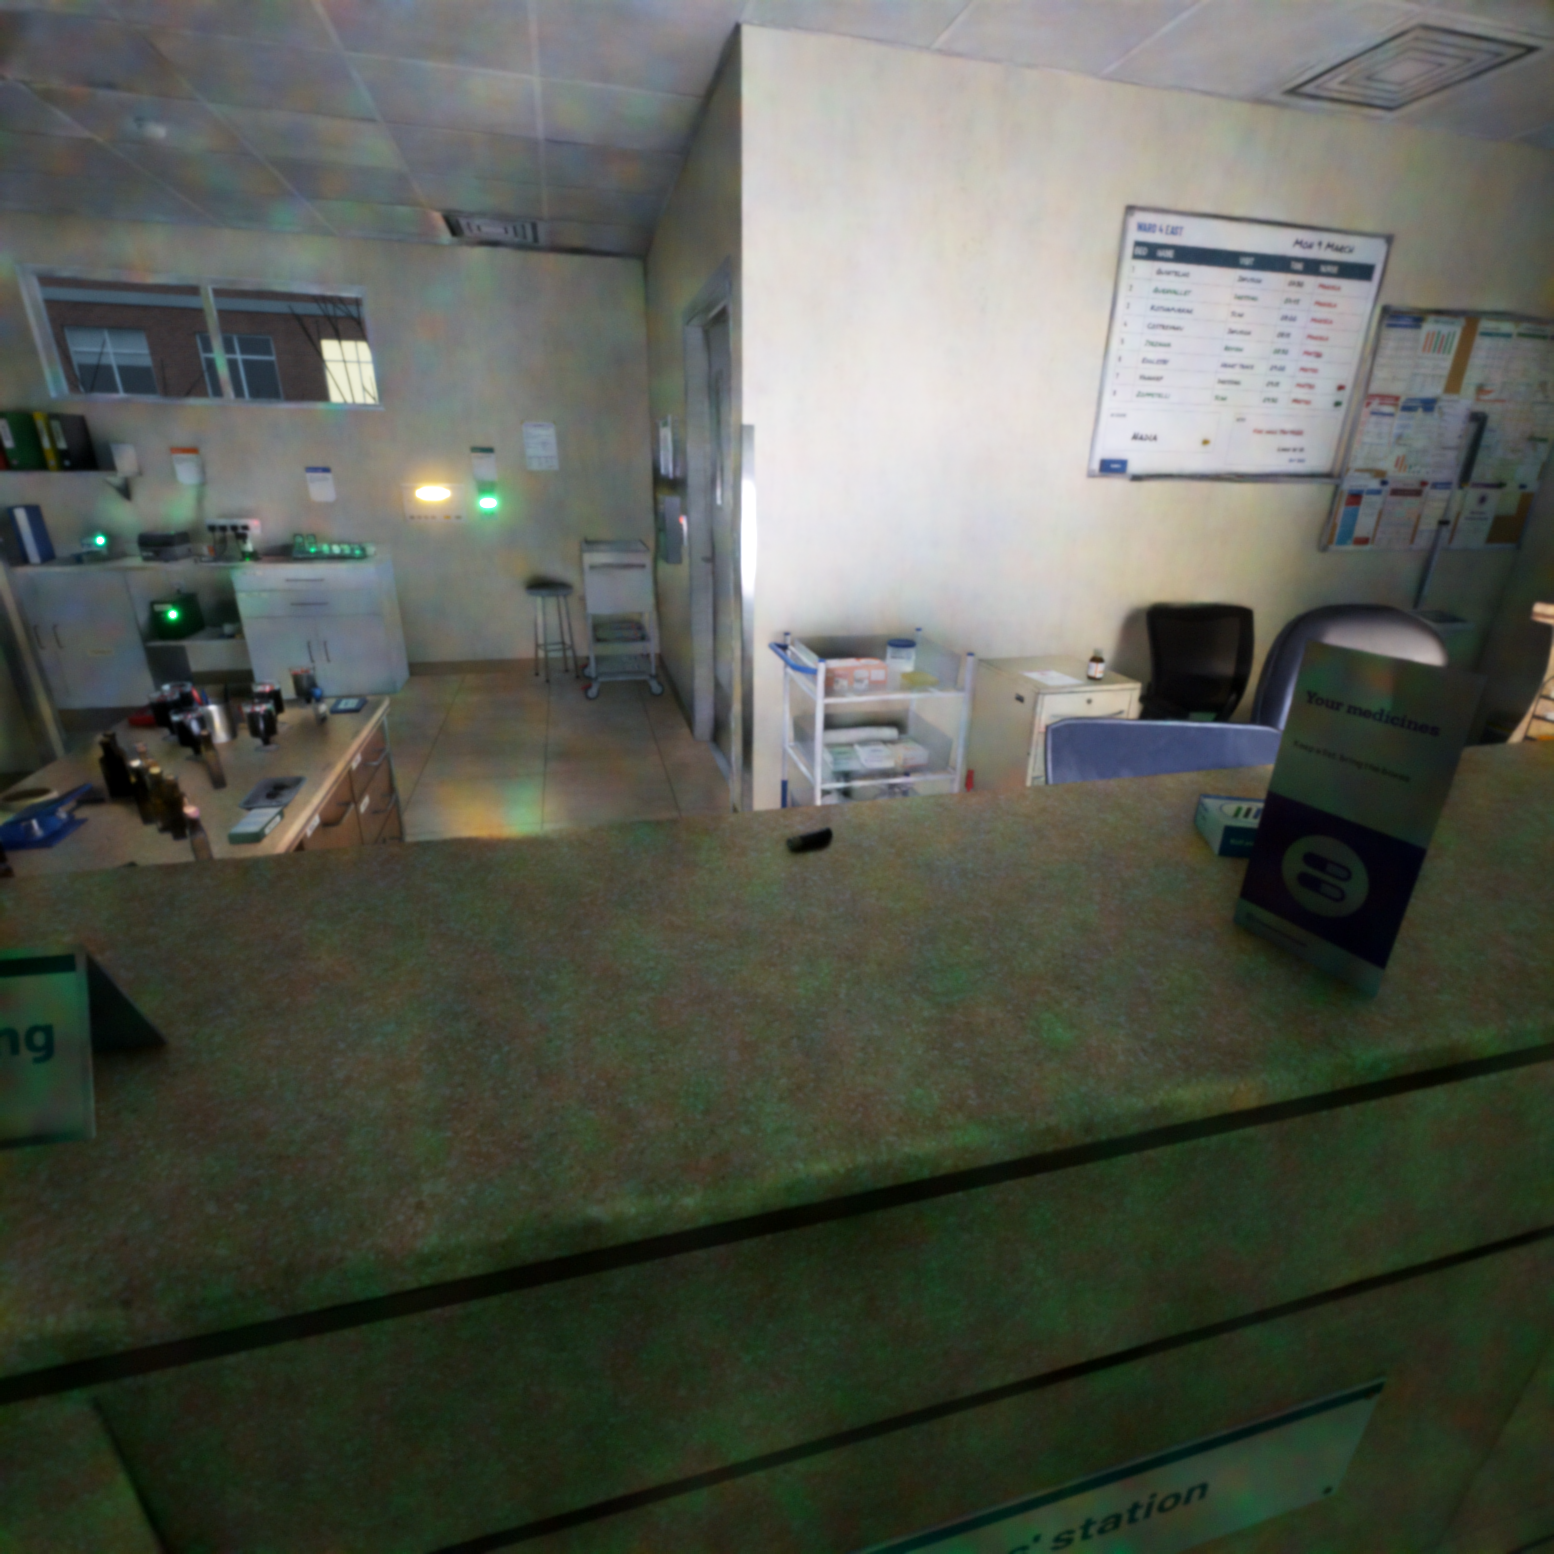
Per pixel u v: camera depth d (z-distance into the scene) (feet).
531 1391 1.336
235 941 1.769
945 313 9.129
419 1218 1.136
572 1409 1.378
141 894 1.949
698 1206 1.191
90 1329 1.002
